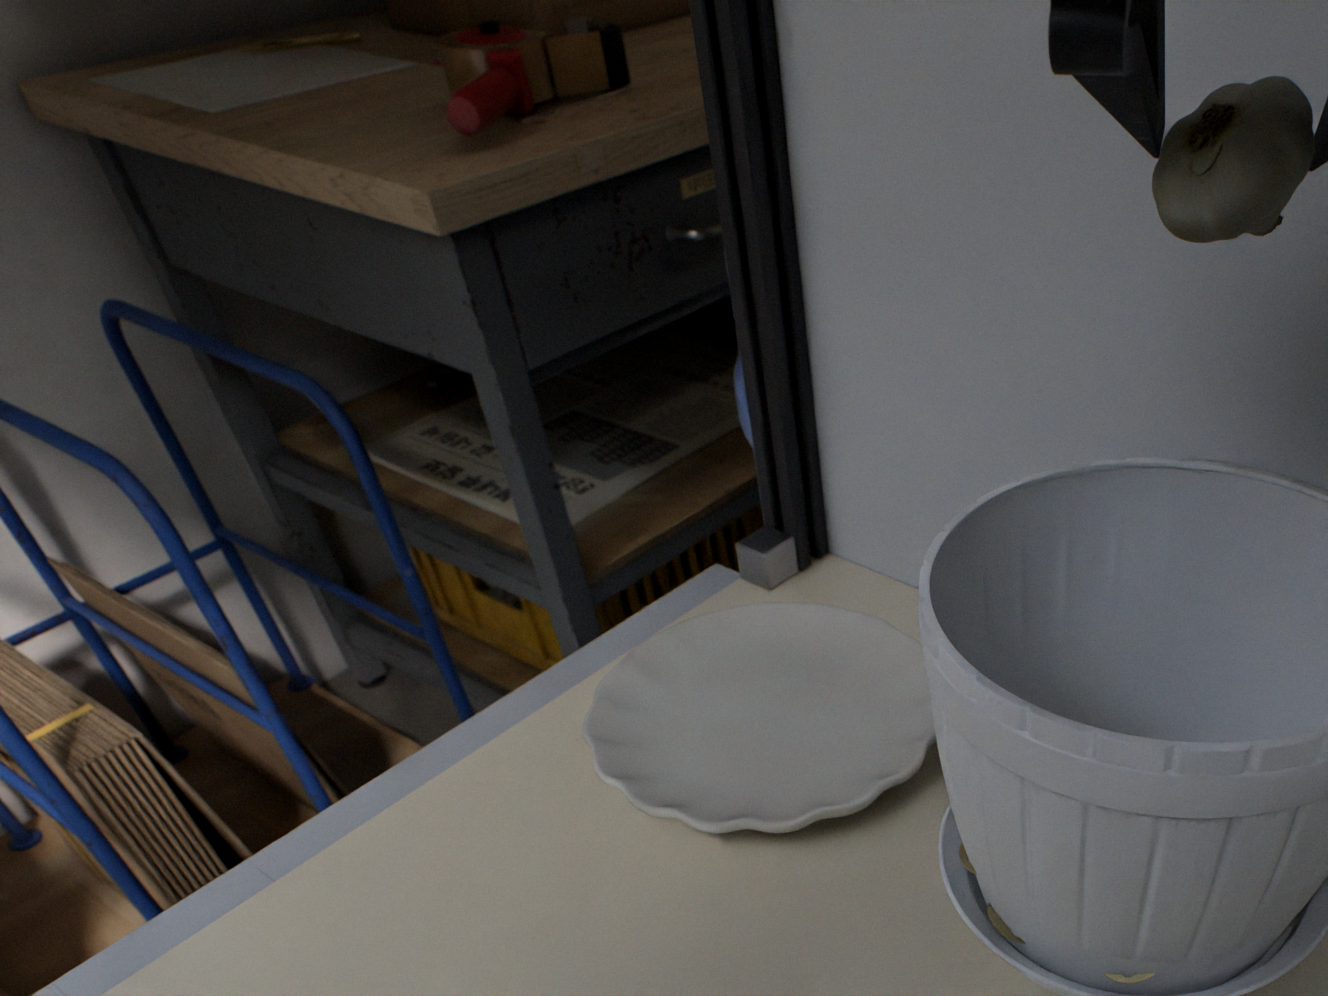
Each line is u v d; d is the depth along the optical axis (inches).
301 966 20.36
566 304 44.67
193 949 20.64
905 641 25.57
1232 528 19.95
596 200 43.90
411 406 63.83
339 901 21.45
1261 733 21.71
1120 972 18.76
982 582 19.47
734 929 20.92
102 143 49.48
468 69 42.77
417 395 64.82
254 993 19.94
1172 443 22.01
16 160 49.71
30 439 54.21
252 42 53.27
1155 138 13.31
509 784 23.72
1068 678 22.08
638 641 27.45
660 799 22.20
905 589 28.75
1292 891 17.27
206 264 51.30
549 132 42.13
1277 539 19.64
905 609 28.13
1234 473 19.28
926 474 26.27
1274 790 14.80
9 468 53.99
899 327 24.19
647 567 54.39
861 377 25.66
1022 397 23.42
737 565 67.62
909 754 22.95
